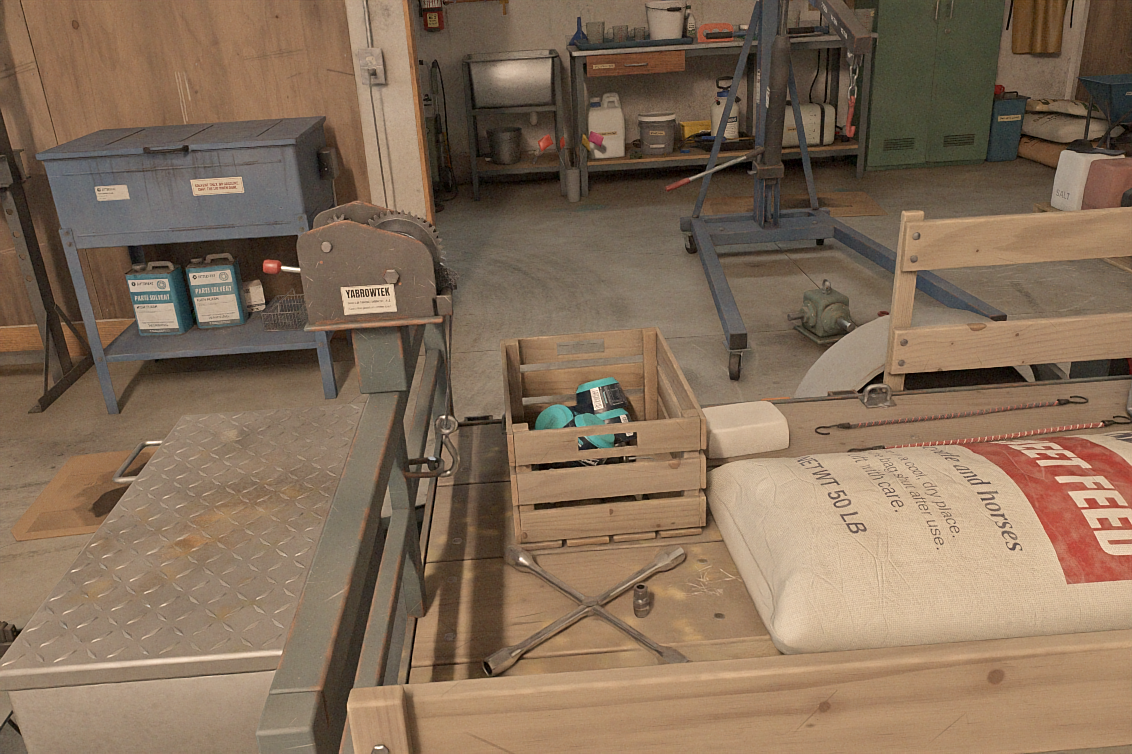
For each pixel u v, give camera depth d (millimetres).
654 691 671
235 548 1170
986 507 1248
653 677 671
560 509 1448
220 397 3334
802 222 4441
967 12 5859
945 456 1364
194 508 1267
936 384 2034
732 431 1699
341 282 1102
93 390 3458
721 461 1704
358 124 3494
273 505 1263
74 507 2657
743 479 1425
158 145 2924
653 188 6114
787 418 1850
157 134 3160
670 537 1487
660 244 4866
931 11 5846
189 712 1013
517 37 6240
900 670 675
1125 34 5927
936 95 6047
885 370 1924
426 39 6216
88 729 1015
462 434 1862
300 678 696
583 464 1553
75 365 3707
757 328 3673
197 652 989
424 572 1435
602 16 6216
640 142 6392
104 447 3012
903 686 680
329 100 3456
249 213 3008
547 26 6223
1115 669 684
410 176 3587
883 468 1343
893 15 5843
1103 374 2053
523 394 1792
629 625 1260
